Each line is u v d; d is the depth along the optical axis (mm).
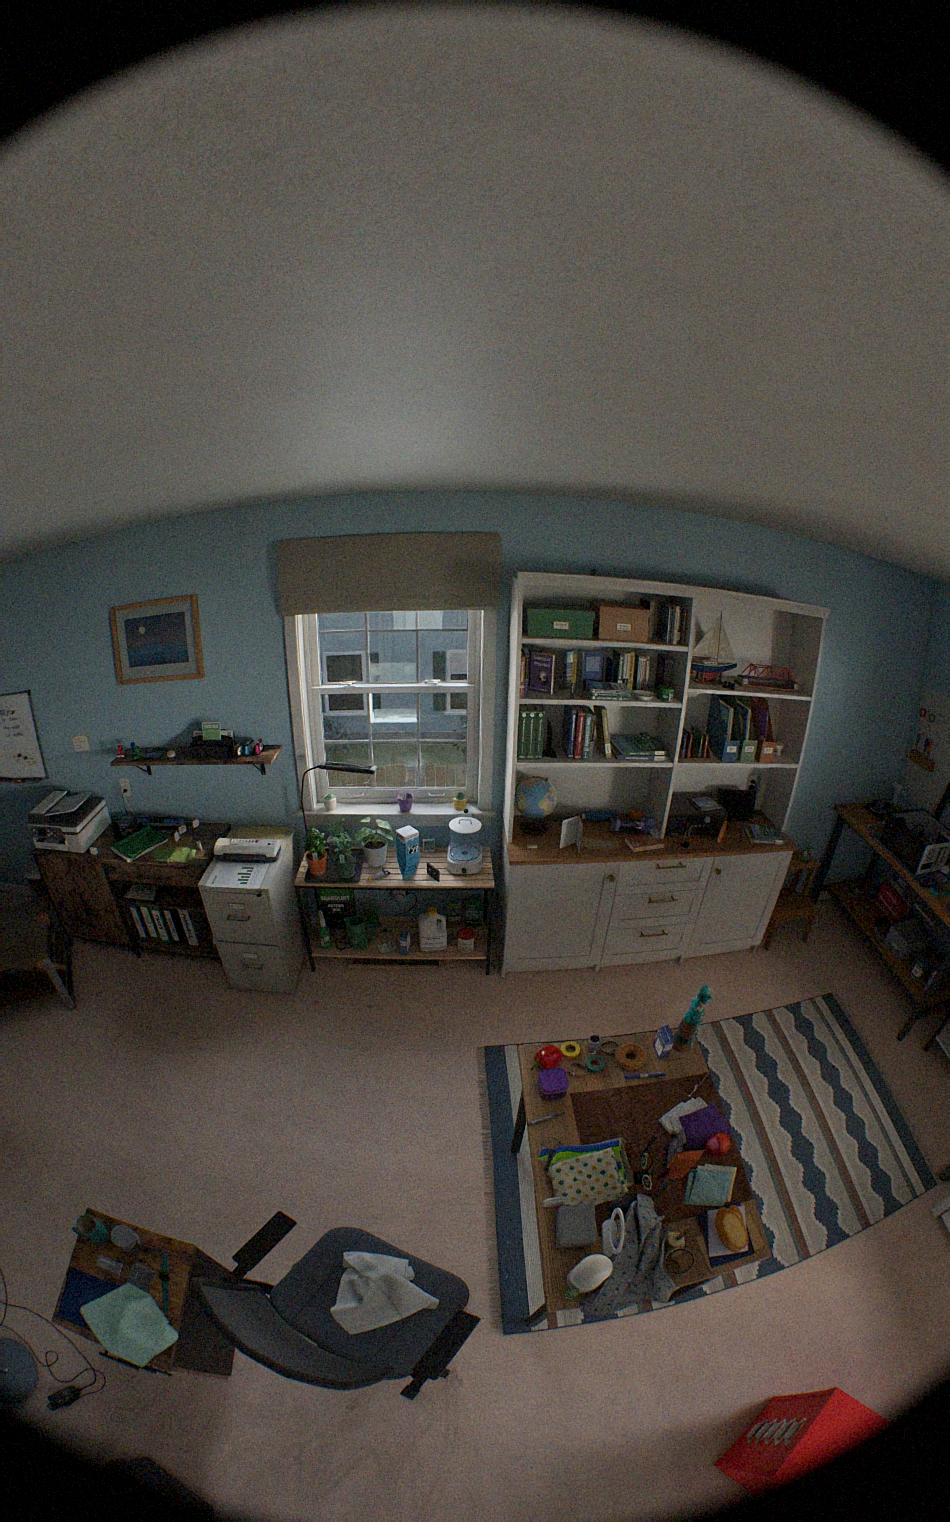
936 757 2534
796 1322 867
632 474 1342
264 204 147
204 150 88
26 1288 819
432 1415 774
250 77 53
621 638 2354
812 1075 2027
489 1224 1585
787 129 57
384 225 190
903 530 1042
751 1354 808
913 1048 1958
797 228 122
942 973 1817
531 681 2527
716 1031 2438
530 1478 515
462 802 2943
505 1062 2385
